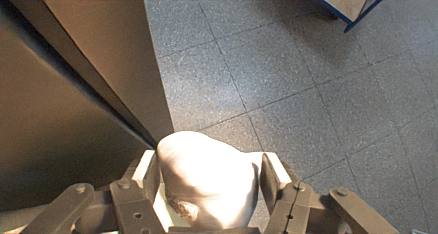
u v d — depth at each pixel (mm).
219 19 1396
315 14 1477
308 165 1307
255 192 146
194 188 128
